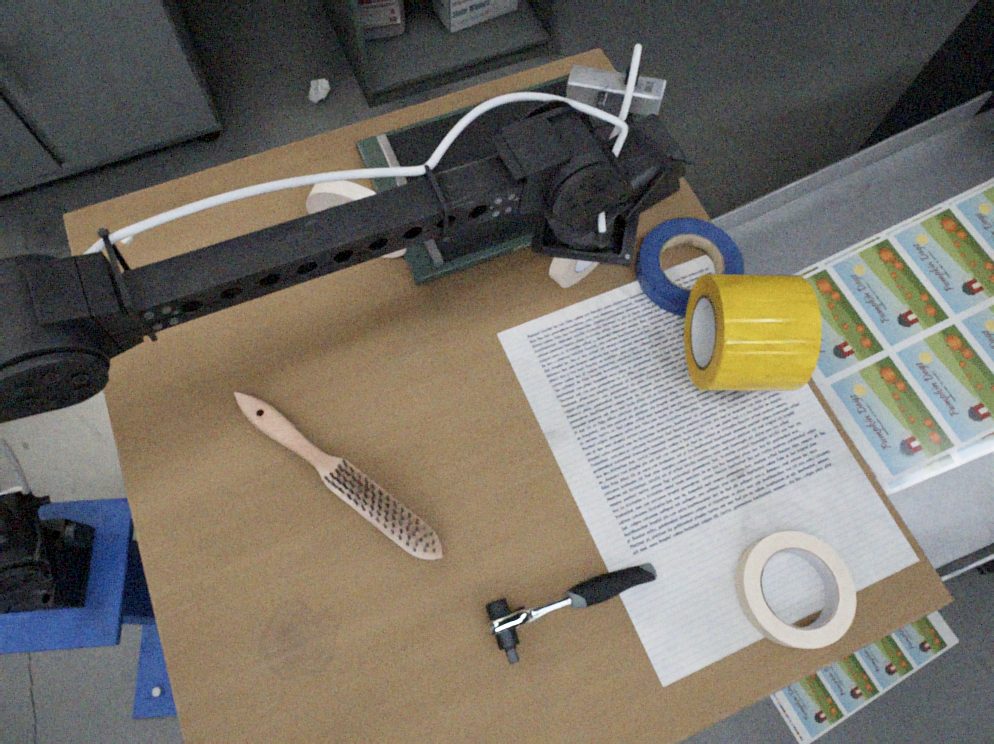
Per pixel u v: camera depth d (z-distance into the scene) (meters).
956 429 0.912
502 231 0.859
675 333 0.832
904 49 2.262
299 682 0.678
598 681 0.684
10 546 0.672
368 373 0.804
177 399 0.786
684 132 2.109
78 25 1.559
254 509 0.741
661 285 0.829
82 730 1.461
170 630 0.693
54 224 1.934
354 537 0.732
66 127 1.777
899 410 0.931
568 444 0.776
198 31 2.222
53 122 1.750
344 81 2.156
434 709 0.672
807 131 2.122
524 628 0.702
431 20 2.142
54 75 1.641
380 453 0.768
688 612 0.710
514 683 0.682
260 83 2.145
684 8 2.310
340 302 0.838
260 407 0.757
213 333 0.819
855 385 0.950
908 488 0.902
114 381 0.793
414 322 0.830
